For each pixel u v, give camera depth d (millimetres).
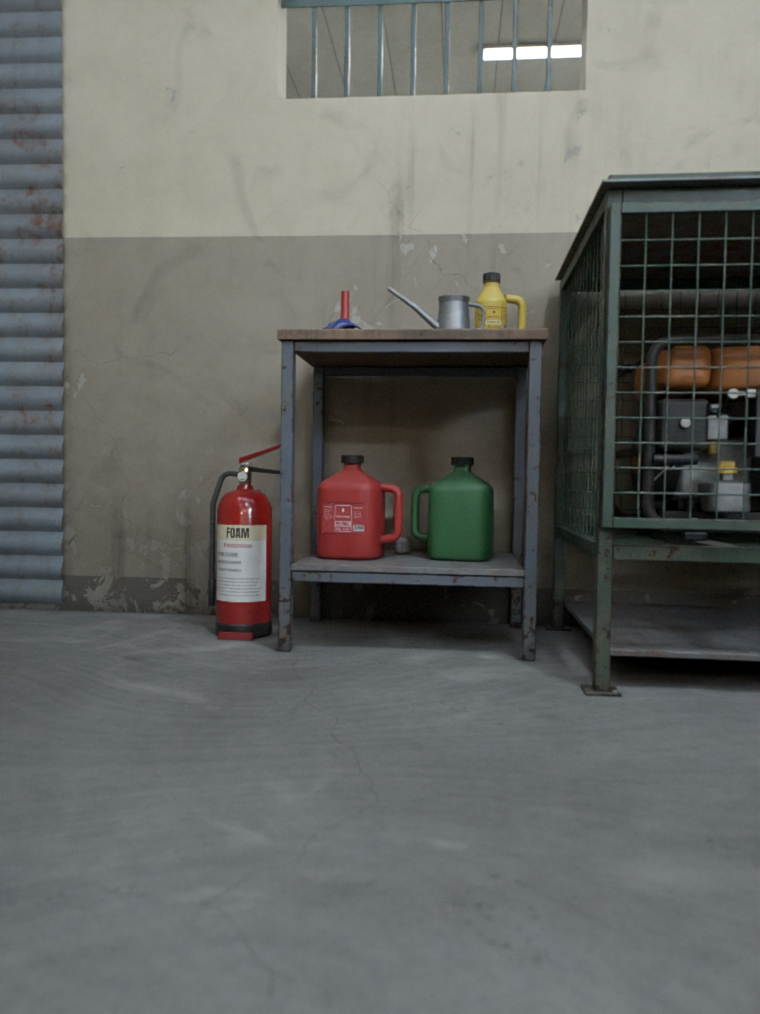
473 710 1491
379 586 2438
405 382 2412
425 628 2315
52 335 2502
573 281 2157
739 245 1970
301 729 1361
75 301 2498
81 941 736
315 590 2396
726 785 1143
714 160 2312
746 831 993
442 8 3415
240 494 2123
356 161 2405
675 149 2321
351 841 944
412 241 2397
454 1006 653
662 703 1564
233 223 2445
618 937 756
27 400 2507
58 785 1103
